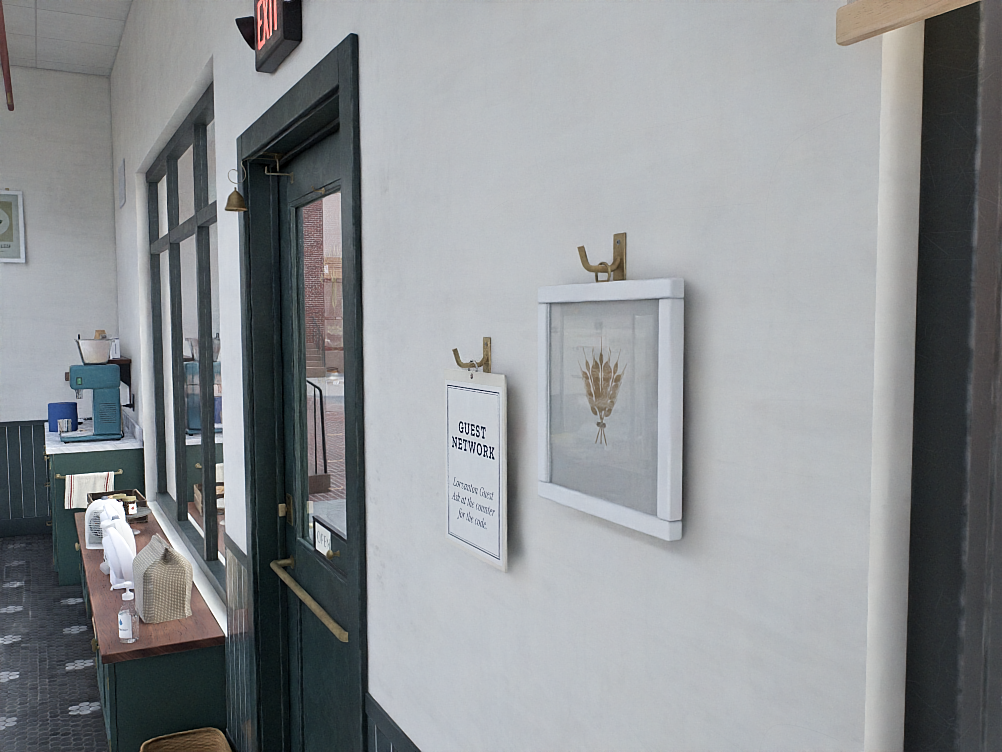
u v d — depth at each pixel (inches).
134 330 236.45
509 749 50.03
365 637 71.59
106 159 277.42
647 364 35.74
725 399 33.18
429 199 57.27
